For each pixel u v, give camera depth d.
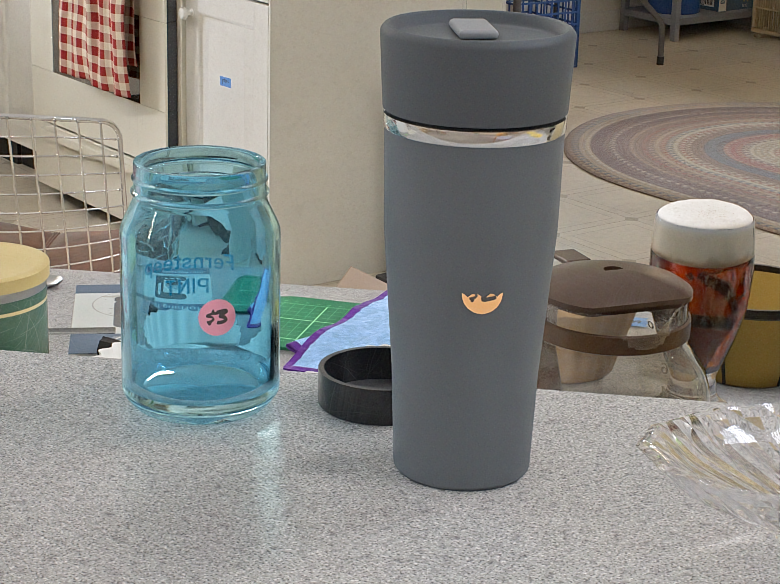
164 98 4.802
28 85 5.546
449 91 0.810
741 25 8.687
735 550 0.825
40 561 0.798
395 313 0.868
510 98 0.811
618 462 0.917
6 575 0.784
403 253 0.850
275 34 4.470
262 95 4.532
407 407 0.877
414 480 0.886
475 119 0.812
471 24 0.854
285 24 4.480
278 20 4.465
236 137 4.662
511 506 0.864
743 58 7.888
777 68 7.693
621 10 8.451
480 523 0.845
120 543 0.816
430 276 0.843
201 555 0.807
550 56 0.815
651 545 0.828
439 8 4.753
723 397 1.471
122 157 2.996
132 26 4.819
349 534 0.831
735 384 1.492
